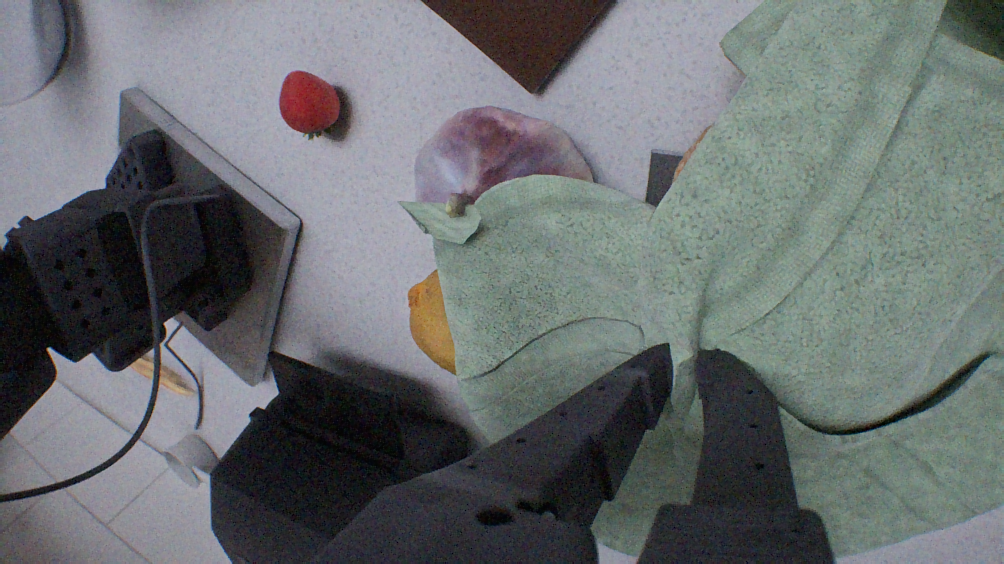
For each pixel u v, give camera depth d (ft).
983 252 0.251
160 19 0.727
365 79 0.641
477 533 0.174
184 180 0.809
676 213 0.318
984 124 0.252
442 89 0.609
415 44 0.595
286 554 0.690
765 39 0.381
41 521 1.256
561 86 0.556
